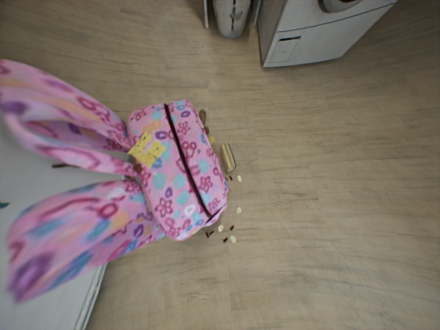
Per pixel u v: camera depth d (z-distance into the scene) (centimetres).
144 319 47.2
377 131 72.6
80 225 11.7
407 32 90.6
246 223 56.5
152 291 49.0
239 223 56.3
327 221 58.6
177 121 22.1
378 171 66.4
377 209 61.4
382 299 53.0
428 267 57.0
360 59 86.4
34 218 11.0
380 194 63.4
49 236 10.9
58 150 11.5
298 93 79.0
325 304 50.9
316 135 71.1
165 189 18.4
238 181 61.7
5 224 27.9
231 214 57.2
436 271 56.8
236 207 58.2
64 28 80.7
